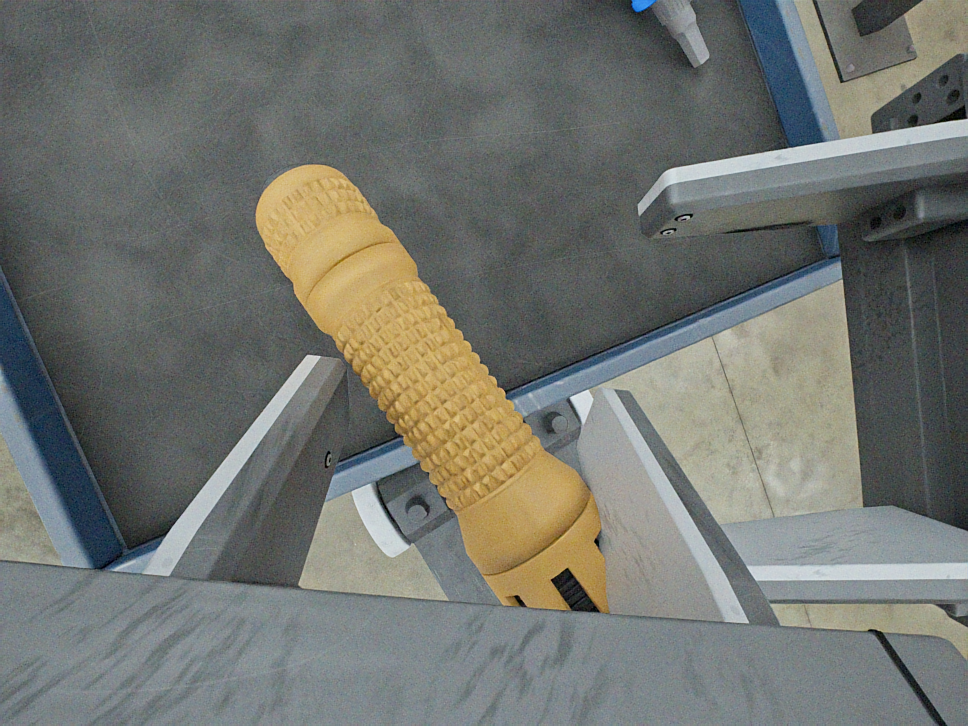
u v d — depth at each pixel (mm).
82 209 208
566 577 84
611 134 251
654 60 255
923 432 99
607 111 251
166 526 215
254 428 69
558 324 247
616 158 252
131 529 213
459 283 238
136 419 213
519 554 83
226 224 219
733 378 1236
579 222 248
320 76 226
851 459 1302
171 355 215
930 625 1356
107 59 210
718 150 262
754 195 84
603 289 251
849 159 79
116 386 211
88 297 209
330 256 90
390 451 212
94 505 206
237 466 61
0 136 202
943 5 1353
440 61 235
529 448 91
